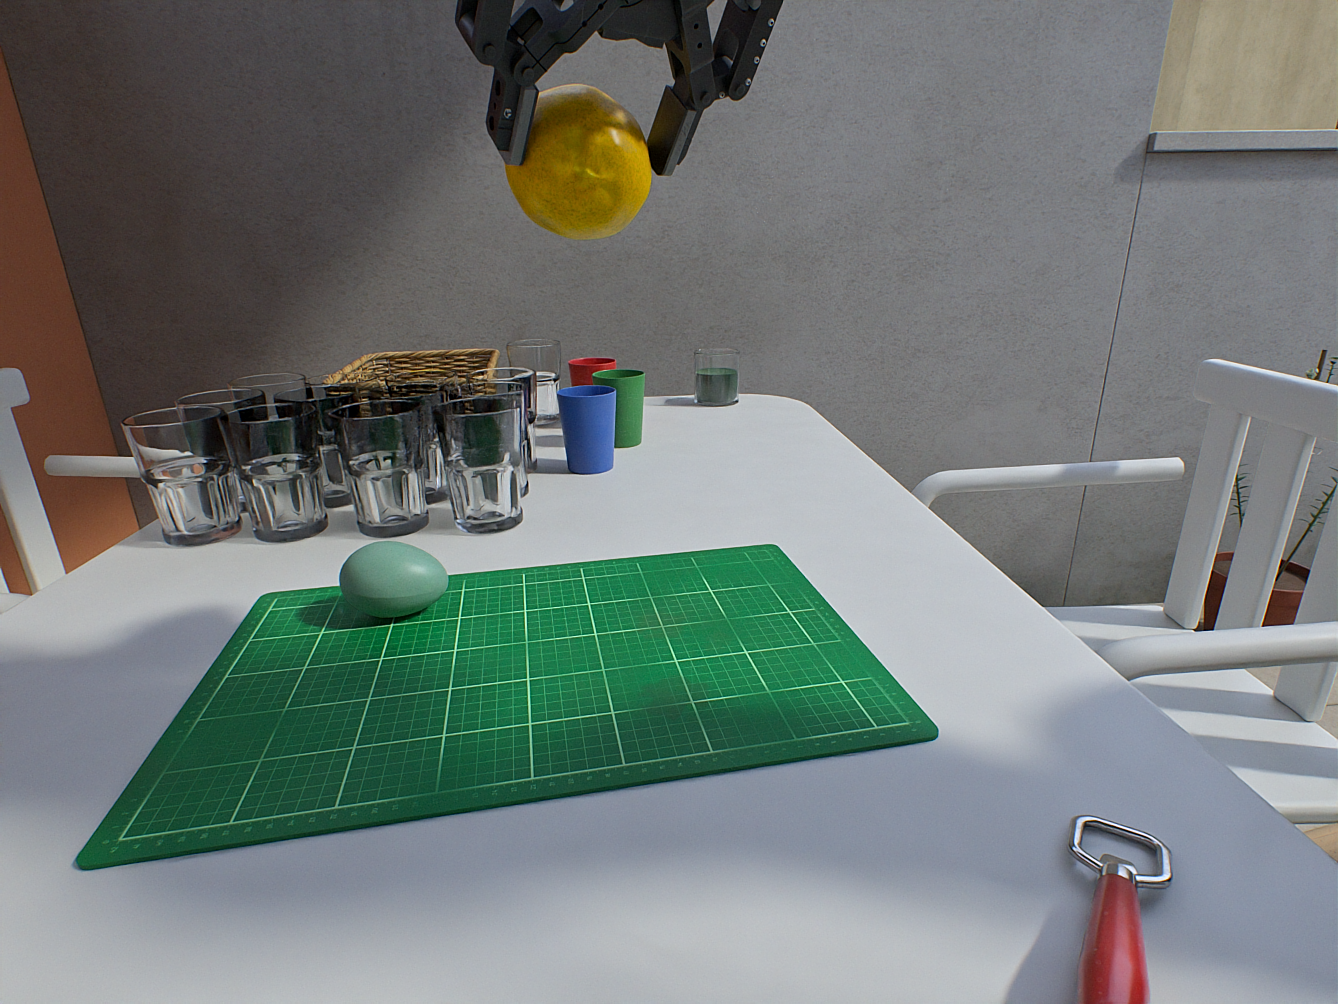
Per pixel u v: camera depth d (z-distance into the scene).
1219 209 1.753
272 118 1.553
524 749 0.428
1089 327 1.829
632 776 0.405
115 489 1.757
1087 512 2.005
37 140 1.537
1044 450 1.934
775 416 1.221
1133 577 2.086
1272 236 1.784
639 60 1.563
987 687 0.484
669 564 0.668
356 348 1.725
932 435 1.898
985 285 1.776
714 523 0.770
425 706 0.470
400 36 1.519
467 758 0.422
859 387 1.841
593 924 0.322
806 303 1.761
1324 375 1.916
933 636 0.546
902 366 1.830
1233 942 0.308
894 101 1.625
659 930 0.318
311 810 0.385
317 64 1.525
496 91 0.330
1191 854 0.352
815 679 0.491
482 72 1.551
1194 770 0.406
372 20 1.506
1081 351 1.849
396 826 0.378
